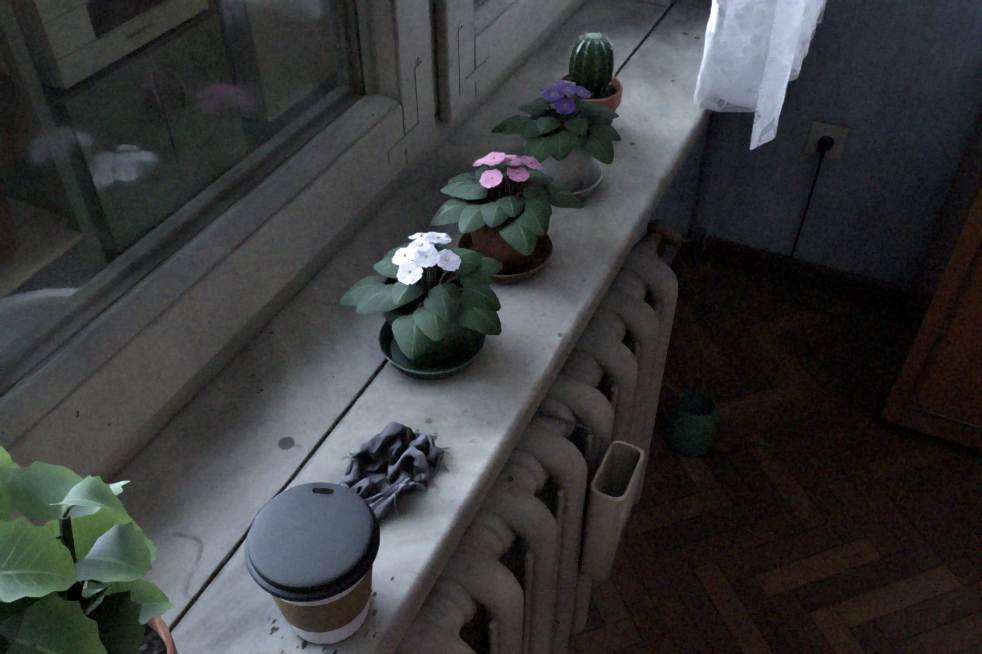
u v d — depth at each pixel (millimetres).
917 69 1899
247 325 868
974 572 1706
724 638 1606
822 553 1737
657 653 1584
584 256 978
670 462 1905
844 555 1734
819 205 2193
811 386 2072
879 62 1924
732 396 2048
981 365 1744
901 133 1997
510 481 999
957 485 1859
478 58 1133
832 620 1632
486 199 952
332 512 604
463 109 1137
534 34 1283
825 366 2121
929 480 1870
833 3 1890
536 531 961
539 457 1025
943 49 1852
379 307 785
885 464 1901
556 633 1264
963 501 1829
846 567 1714
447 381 837
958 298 1673
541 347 871
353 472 735
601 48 1078
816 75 1999
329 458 768
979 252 1599
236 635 647
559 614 1229
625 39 1385
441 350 824
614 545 1117
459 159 1126
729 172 2244
